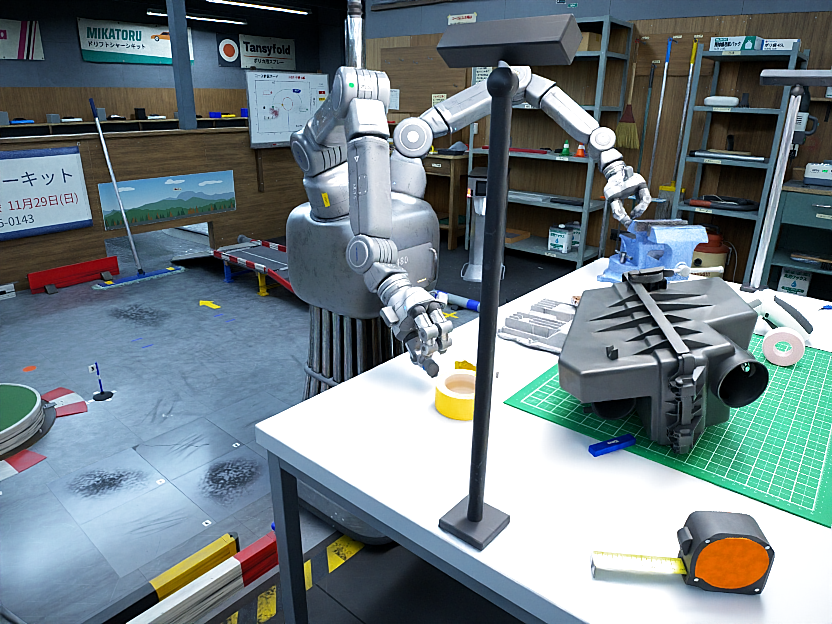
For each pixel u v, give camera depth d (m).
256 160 4.883
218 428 2.212
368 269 0.974
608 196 1.472
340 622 1.391
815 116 3.419
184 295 3.692
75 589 1.459
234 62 14.849
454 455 0.765
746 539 0.519
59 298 3.604
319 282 1.488
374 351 1.547
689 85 3.771
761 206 3.327
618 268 1.494
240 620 1.389
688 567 0.546
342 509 1.608
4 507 1.746
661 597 0.544
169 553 1.592
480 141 5.068
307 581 1.511
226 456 2.040
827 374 1.000
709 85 3.763
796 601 0.536
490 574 0.585
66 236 3.879
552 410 0.874
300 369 2.709
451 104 1.571
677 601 0.539
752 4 3.475
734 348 0.722
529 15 4.456
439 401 0.860
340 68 1.010
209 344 2.965
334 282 1.450
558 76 4.438
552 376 0.983
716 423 0.770
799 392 0.935
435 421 0.846
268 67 15.668
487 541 0.605
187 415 2.298
